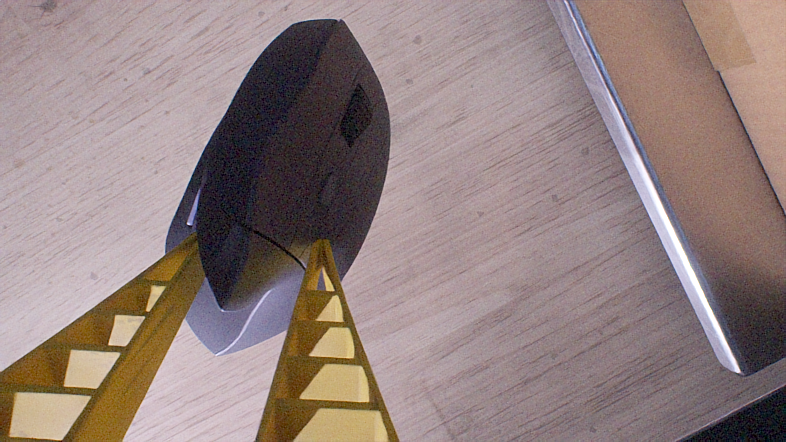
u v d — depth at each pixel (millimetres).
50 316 331
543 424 352
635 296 344
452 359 344
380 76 321
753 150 272
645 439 356
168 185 324
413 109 324
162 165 322
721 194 274
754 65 239
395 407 346
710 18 249
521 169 331
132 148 320
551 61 324
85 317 122
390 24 317
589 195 334
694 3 254
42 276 328
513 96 325
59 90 315
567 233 337
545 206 334
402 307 339
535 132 328
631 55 264
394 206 331
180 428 343
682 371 351
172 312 135
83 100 316
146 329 120
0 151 318
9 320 330
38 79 314
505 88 325
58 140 318
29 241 325
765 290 281
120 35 312
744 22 230
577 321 344
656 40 263
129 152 321
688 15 262
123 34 312
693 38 264
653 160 270
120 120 318
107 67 314
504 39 321
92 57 313
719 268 279
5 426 107
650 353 349
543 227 336
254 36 315
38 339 332
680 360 350
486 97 325
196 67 316
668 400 353
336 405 104
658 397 353
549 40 322
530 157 330
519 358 346
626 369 349
